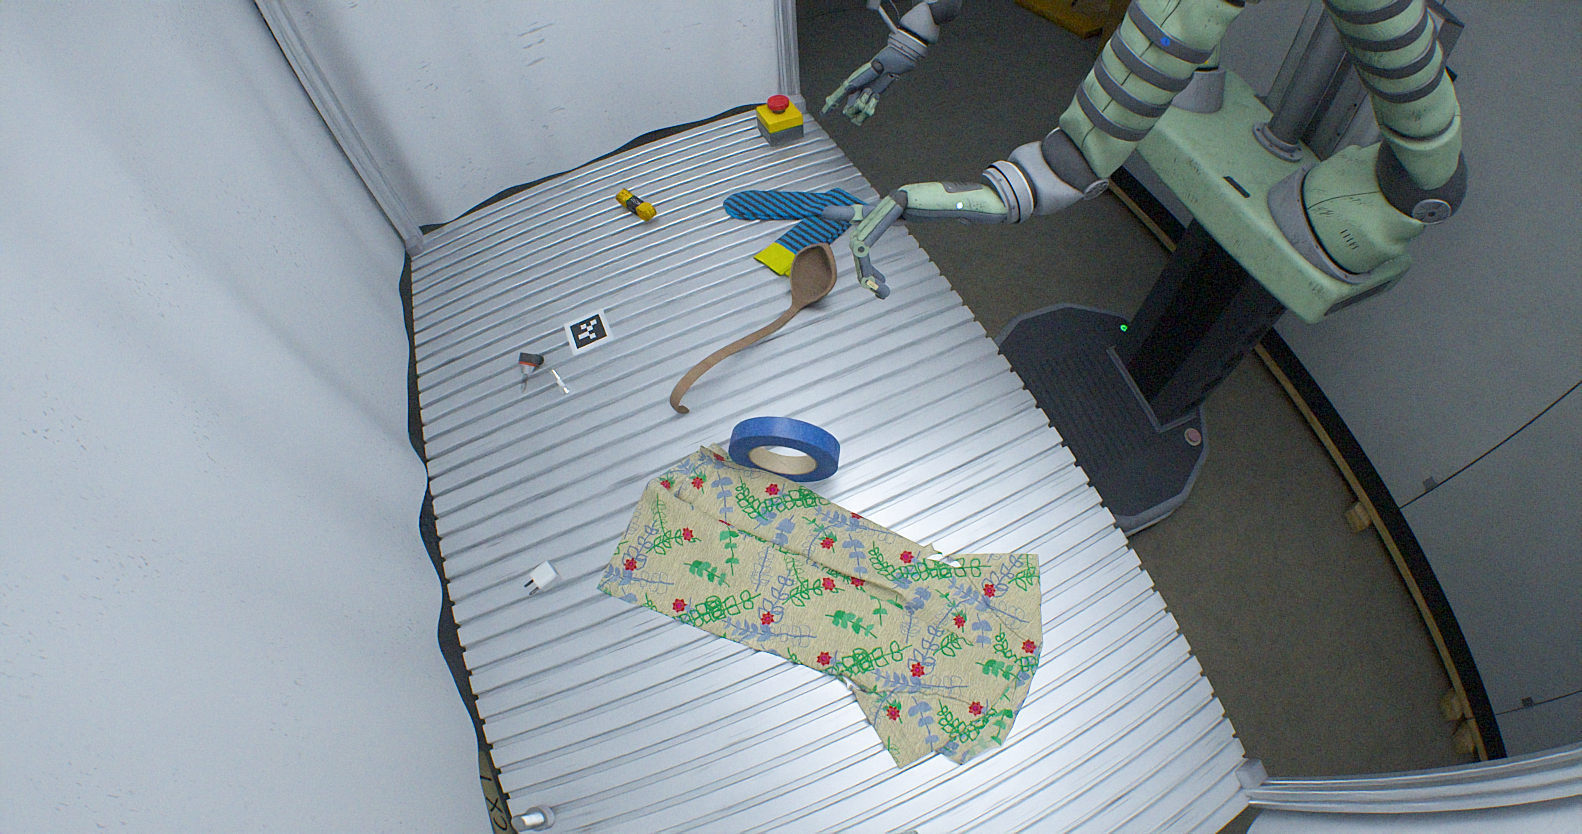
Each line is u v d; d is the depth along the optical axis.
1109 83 0.448
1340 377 1.362
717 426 0.825
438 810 0.498
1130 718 0.607
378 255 0.936
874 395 0.834
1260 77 1.228
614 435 0.825
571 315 0.932
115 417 0.275
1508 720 0.817
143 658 0.233
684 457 0.805
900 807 0.584
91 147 0.255
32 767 0.110
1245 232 0.645
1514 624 0.835
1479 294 0.841
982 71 2.546
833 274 0.860
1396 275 0.596
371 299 0.825
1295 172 0.590
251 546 0.411
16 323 0.181
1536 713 0.713
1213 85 0.700
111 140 0.284
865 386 0.856
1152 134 0.738
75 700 0.164
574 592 0.721
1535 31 0.427
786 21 0.999
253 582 0.396
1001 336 1.501
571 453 0.815
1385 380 1.205
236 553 0.389
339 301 0.728
